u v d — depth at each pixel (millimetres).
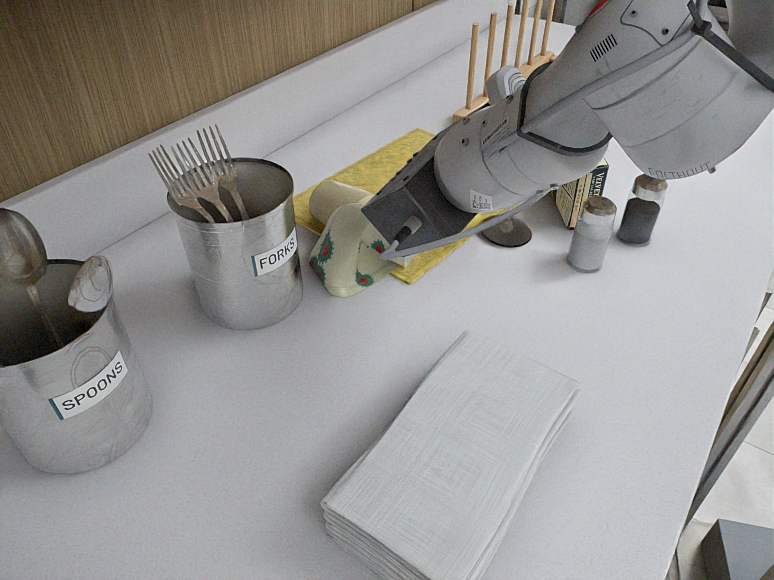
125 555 433
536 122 336
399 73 1075
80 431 454
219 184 608
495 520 392
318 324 611
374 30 990
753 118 293
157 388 550
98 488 474
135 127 699
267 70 835
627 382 552
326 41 911
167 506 462
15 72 571
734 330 602
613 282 659
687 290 648
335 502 403
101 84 645
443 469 421
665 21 277
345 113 982
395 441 438
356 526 397
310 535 444
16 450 500
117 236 715
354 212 637
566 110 351
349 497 405
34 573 424
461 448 433
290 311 618
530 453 430
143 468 487
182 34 703
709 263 683
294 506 461
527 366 494
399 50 1048
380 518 394
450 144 443
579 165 375
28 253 469
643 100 295
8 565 428
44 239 640
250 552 435
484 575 421
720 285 654
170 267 682
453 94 1036
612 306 629
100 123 661
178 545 439
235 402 537
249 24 778
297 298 624
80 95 631
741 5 315
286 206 549
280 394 544
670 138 301
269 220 534
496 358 501
